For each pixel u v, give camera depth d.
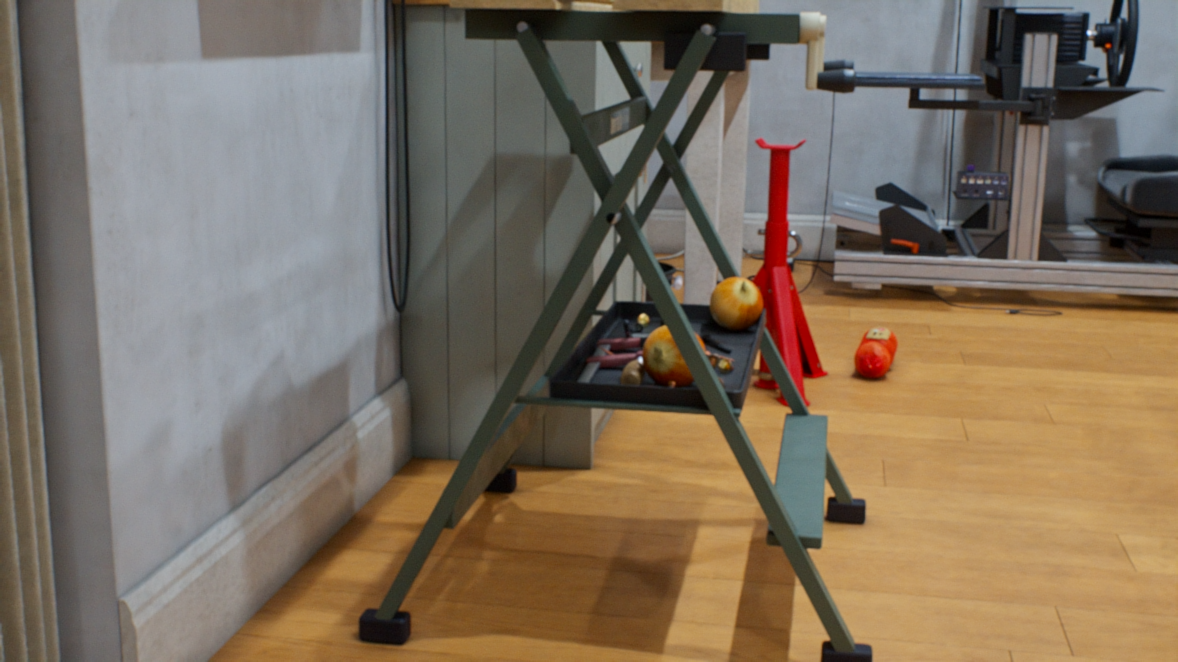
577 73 2.188
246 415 1.737
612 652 1.657
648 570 1.907
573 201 2.234
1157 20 4.131
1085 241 4.183
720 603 1.801
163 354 1.512
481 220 2.269
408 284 2.316
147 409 1.483
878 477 2.313
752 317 1.985
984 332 3.425
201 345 1.603
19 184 1.293
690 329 1.558
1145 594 1.849
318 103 1.922
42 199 1.357
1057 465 2.390
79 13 1.311
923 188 4.361
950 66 4.266
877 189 4.257
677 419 2.636
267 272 1.779
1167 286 3.651
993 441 2.523
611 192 1.499
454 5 1.477
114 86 1.381
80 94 1.326
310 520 1.926
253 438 1.763
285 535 1.838
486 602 1.795
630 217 1.533
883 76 3.549
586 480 2.278
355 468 2.100
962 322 3.538
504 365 2.318
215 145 1.611
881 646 1.683
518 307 2.291
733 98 3.789
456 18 2.203
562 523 2.081
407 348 2.342
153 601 1.490
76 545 1.437
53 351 1.392
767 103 4.389
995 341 3.329
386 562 1.922
